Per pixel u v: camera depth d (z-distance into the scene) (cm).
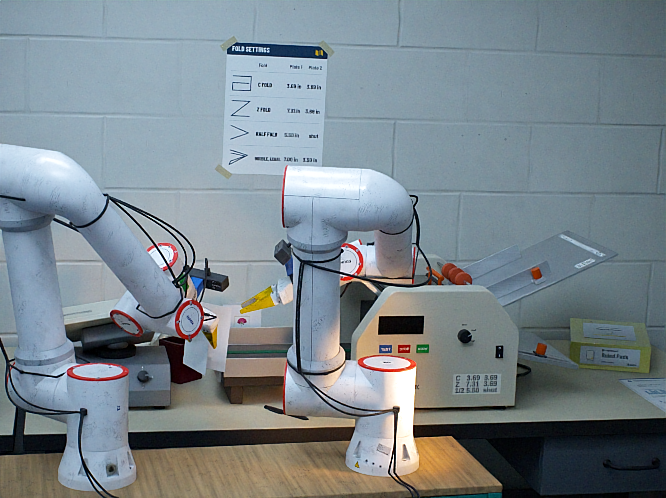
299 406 259.6
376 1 363.6
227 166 363.8
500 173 379.7
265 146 364.9
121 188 359.3
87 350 315.1
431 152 374.6
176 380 330.3
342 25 363.0
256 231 368.9
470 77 372.8
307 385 257.1
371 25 364.5
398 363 261.7
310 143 367.2
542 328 391.2
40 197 234.2
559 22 374.9
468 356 313.4
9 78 348.2
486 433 308.6
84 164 356.2
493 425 308.6
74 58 350.6
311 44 362.3
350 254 276.4
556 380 346.6
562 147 382.0
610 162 385.7
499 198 381.1
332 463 264.9
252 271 370.8
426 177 375.6
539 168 381.8
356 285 347.6
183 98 358.2
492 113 376.0
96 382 242.6
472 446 393.8
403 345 309.2
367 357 265.4
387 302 306.9
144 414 304.7
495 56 373.1
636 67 381.9
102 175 357.7
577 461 318.0
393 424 258.5
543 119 379.3
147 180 360.3
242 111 361.9
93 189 236.7
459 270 332.9
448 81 371.7
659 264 394.8
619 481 321.2
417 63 369.0
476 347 313.3
